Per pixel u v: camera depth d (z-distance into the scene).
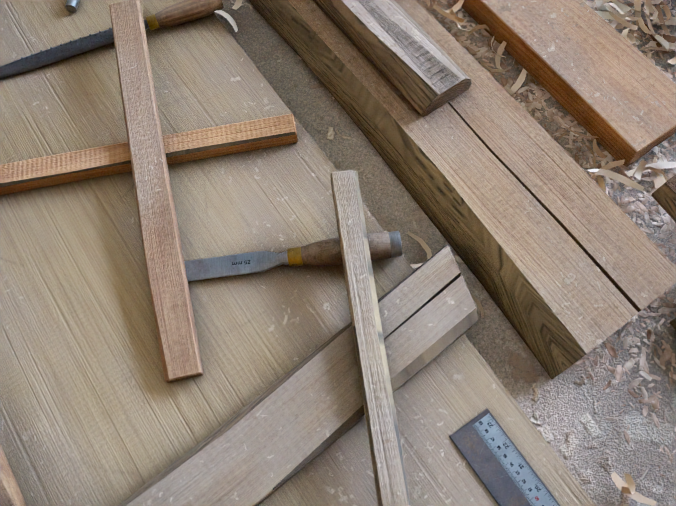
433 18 0.776
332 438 0.582
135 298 0.667
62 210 0.711
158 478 0.567
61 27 0.825
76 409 0.619
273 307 0.663
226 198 0.716
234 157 0.739
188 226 0.702
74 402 0.622
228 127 0.730
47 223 0.705
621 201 0.724
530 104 0.781
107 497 0.585
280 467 0.568
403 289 0.638
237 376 0.633
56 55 0.790
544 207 0.671
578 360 0.648
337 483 0.590
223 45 0.809
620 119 0.725
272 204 0.713
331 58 0.757
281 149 0.743
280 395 0.595
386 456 0.555
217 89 0.780
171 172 0.731
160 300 0.640
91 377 0.633
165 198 0.678
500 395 0.623
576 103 0.753
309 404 0.592
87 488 0.589
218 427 0.612
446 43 0.759
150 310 0.662
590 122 0.750
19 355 0.642
